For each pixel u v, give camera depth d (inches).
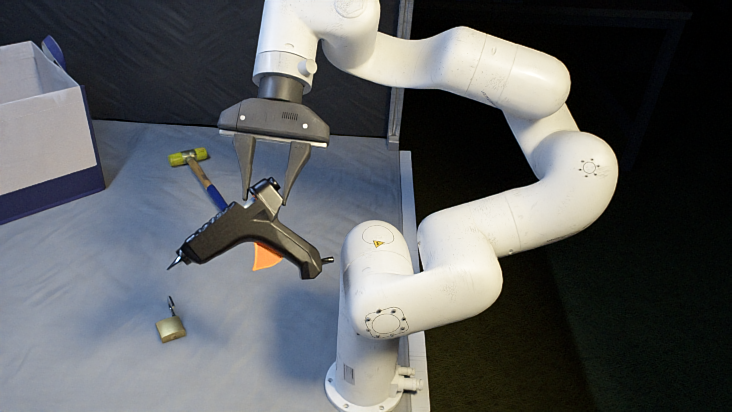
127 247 51.42
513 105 33.20
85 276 48.55
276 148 64.59
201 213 55.47
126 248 51.31
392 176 61.84
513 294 102.65
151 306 46.51
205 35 61.77
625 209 123.29
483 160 134.35
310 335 45.21
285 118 31.92
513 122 37.36
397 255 33.76
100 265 49.59
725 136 148.84
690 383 90.62
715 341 97.32
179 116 66.83
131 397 40.32
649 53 175.01
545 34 171.70
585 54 175.04
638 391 88.90
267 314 46.55
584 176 31.88
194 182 59.06
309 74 32.08
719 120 155.05
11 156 50.72
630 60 176.14
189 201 56.72
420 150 136.03
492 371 90.01
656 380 90.64
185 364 42.57
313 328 45.74
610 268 109.21
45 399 39.88
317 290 48.82
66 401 39.85
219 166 61.40
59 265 49.33
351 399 40.16
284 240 31.32
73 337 43.85
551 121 36.88
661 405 87.29
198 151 61.25
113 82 64.82
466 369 90.00
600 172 31.72
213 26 61.20
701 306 103.19
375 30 33.32
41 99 50.09
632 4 114.15
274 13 32.55
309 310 47.11
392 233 35.14
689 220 121.69
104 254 50.61
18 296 46.55
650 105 123.27
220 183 59.18
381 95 65.08
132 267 49.62
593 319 99.34
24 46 57.46
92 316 45.43
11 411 39.10
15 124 49.73
